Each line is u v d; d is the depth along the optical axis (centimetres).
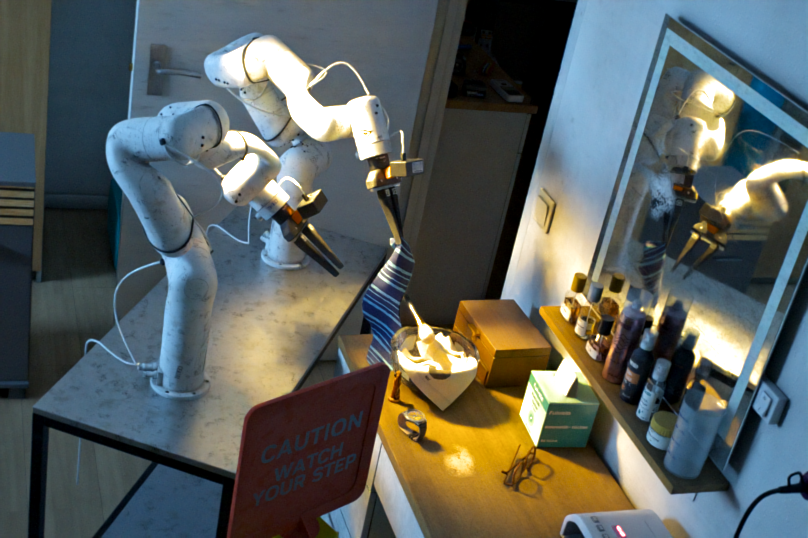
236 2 327.4
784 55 197.8
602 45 254.5
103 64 436.8
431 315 434.8
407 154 369.2
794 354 195.1
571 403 246.8
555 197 274.5
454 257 424.3
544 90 693.5
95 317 399.2
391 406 254.0
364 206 374.3
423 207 386.7
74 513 316.4
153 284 365.9
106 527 292.8
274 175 255.0
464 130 398.0
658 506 233.2
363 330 334.3
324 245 270.1
